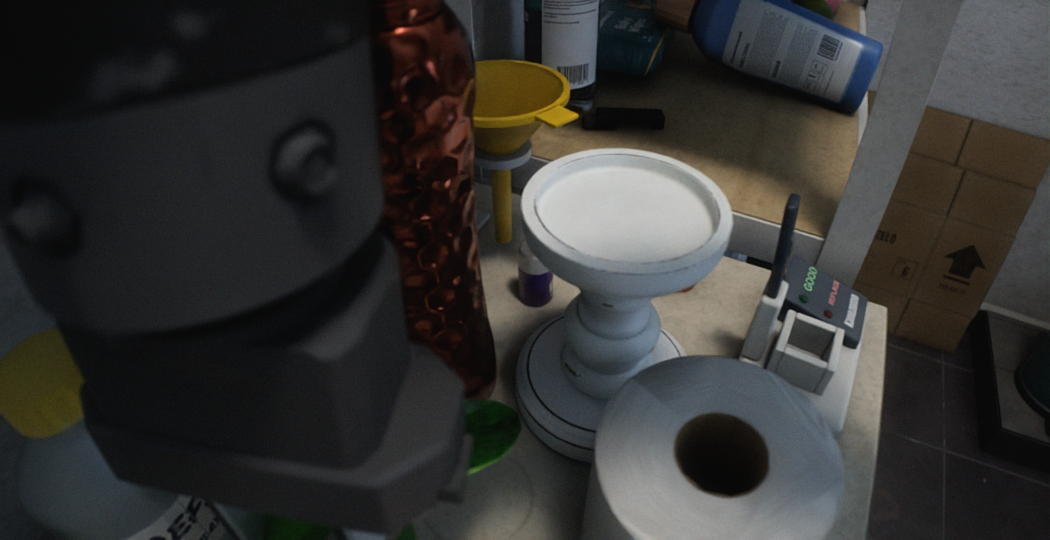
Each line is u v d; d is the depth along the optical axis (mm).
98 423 145
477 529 314
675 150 559
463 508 324
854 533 296
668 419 254
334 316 128
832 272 465
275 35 87
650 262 267
